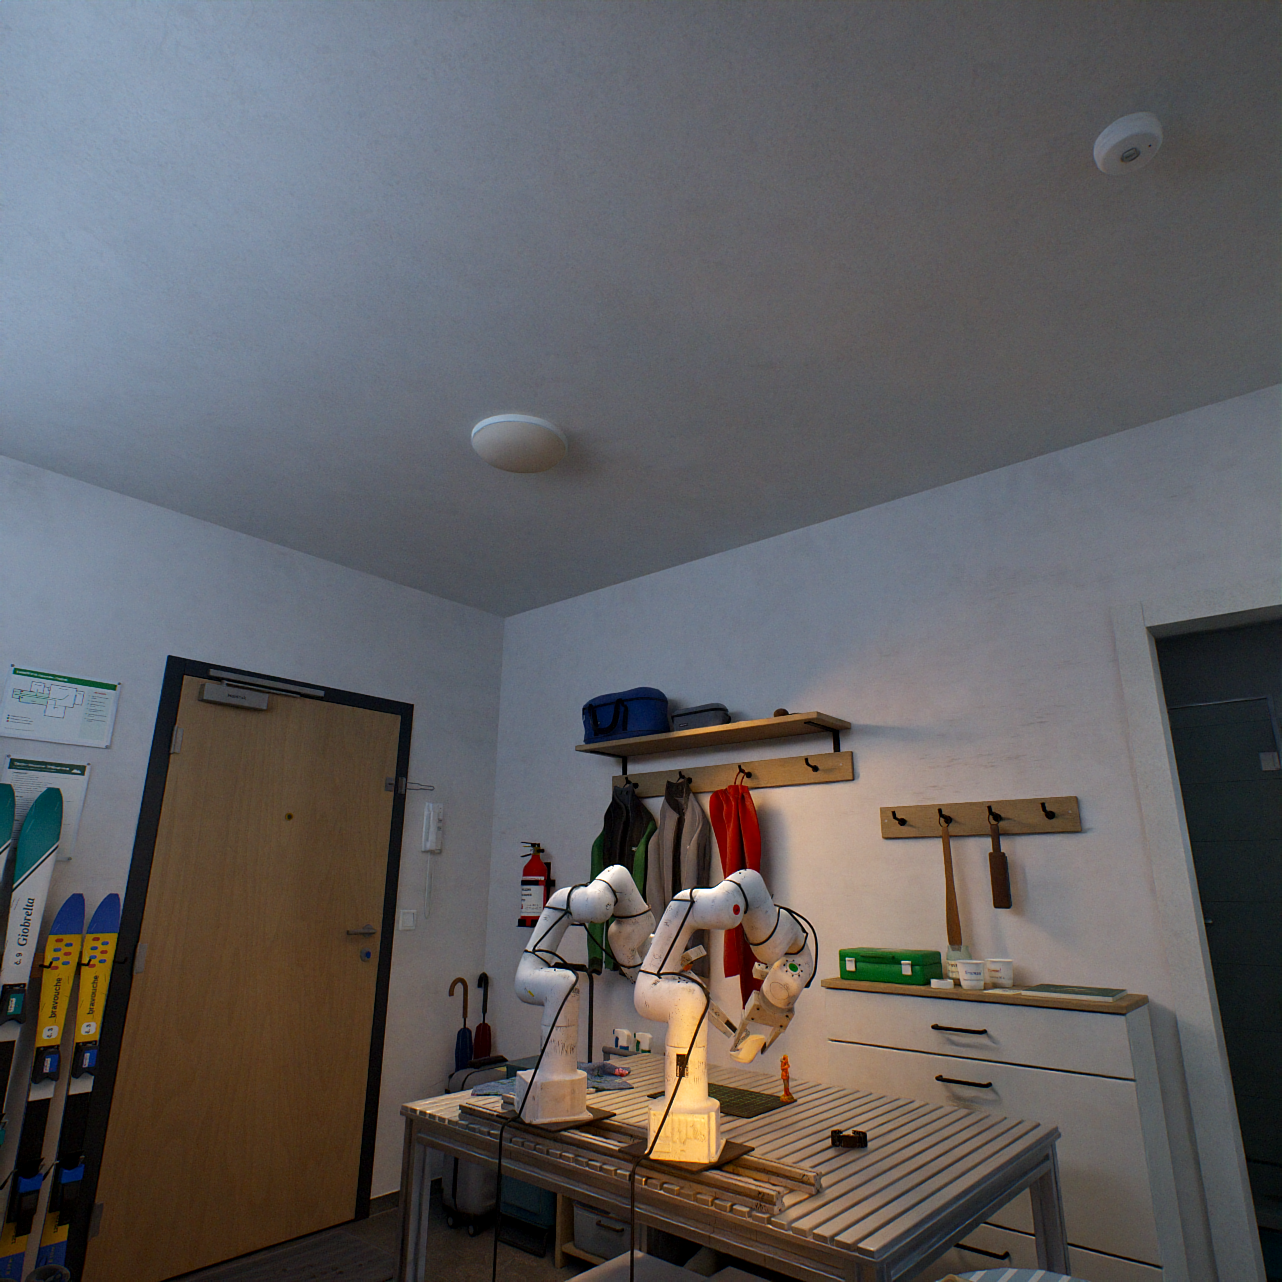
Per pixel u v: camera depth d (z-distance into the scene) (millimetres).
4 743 2576
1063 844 2366
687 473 2788
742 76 1426
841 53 1385
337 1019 3223
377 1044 3331
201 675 3056
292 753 3272
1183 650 4530
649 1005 1579
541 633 4075
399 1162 3331
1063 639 2489
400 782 3622
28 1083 2476
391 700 3665
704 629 3406
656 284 1918
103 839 2736
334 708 3446
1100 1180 1910
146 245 1814
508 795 3969
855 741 2857
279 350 2165
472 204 1698
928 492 2885
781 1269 1253
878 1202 1338
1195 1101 2040
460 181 1643
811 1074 2697
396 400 2383
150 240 1799
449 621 4012
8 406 2429
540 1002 1776
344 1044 3227
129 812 2809
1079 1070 1985
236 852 3041
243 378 2286
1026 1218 1988
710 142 1552
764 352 2157
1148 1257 1824
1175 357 2164
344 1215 3111
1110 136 1509
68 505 2830
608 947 3225
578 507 3043
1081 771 2378
